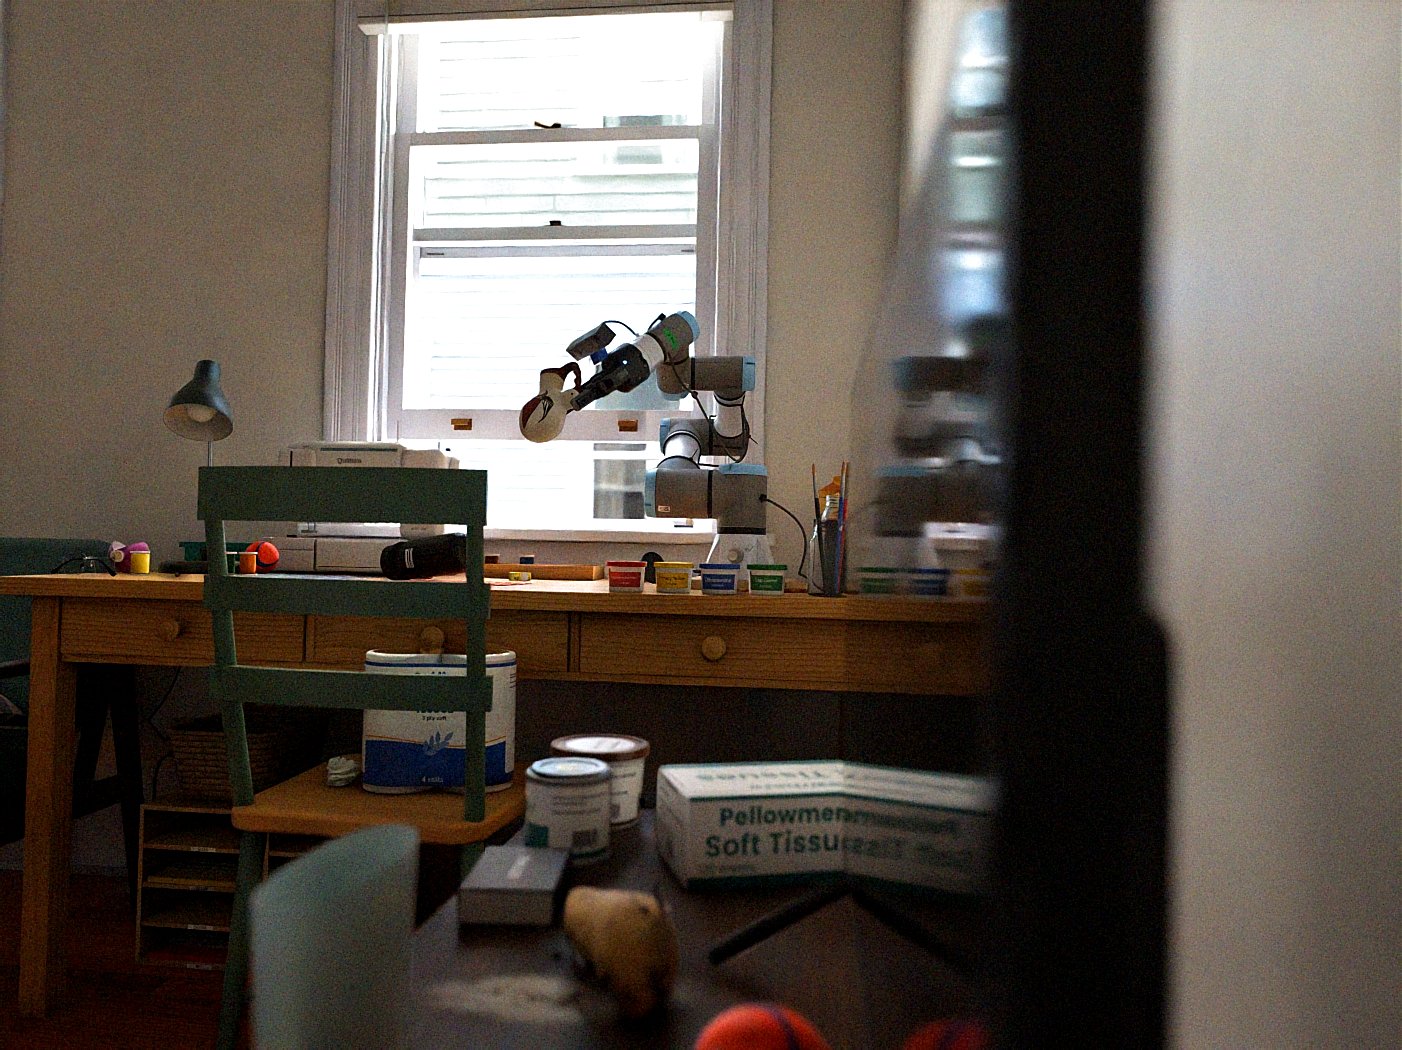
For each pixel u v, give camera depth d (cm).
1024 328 15.4
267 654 164.9
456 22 228.1
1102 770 15.1
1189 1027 50.1
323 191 238.7
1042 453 15.3
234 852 187.6
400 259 240.9
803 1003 58.1
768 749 223.6
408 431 239.7
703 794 77.9
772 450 225.0
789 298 225.3
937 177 23.7
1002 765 15.5
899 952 28.9
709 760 225.1
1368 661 34.9
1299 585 39.9
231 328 240.6
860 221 223.8
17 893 225.2
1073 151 15.3
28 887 168.4
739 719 224.5
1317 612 38.5
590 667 158.6
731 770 86.3
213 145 242.2
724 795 77.7
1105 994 15.0
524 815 227.8
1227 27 47.9
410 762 143.0
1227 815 46.2
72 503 244.4
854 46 224.9
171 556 241.1
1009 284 15.6
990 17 17.0
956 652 19.4
